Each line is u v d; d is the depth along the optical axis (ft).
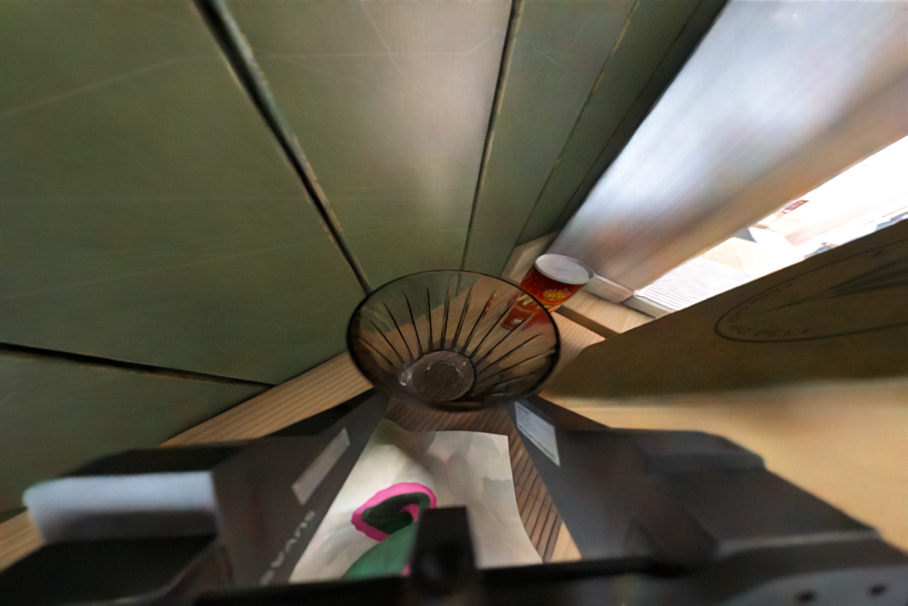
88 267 0.198
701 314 0.383
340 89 0.217
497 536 0.310
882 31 0.354
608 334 0.910
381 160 0.296
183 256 0.236
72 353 0.251
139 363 0.309
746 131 0.495
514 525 0.362
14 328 0.197
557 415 0.221
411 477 0.291
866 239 0.259
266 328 0.388
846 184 9.163
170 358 0.314
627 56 0.467
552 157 0.582
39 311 0.199
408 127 0.287
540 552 0.369
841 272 0.240
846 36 0.372
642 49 0.482
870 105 0.396
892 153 8.174
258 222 0.258
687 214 0.653
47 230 0.170
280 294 0.353
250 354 0.411
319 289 0.400
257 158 0.216
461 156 0.380
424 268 0.587
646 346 0.414
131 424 0.357
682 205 0.647
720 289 1.109
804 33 0.391
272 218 0.264
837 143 0.438
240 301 0.318
